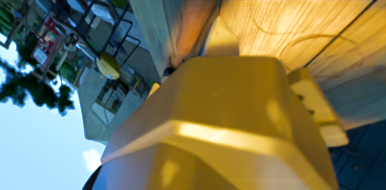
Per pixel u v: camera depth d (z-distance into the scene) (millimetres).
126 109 4871
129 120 78
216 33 74
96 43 4809
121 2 1923
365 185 855
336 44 150
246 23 194
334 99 196
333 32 144
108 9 1743
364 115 187
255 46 211
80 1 1991
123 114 4872
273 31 180
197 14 185
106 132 5021
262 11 171
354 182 875
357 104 182
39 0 3232
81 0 1995
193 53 322
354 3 122
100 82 5690
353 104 185
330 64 167
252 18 184
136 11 339
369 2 117
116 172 62
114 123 4956
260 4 166
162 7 273
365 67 149
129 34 2536
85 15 1518
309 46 167
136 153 51
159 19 307
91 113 5530
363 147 889
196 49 304
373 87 158
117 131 97
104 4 1769
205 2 166
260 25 184
